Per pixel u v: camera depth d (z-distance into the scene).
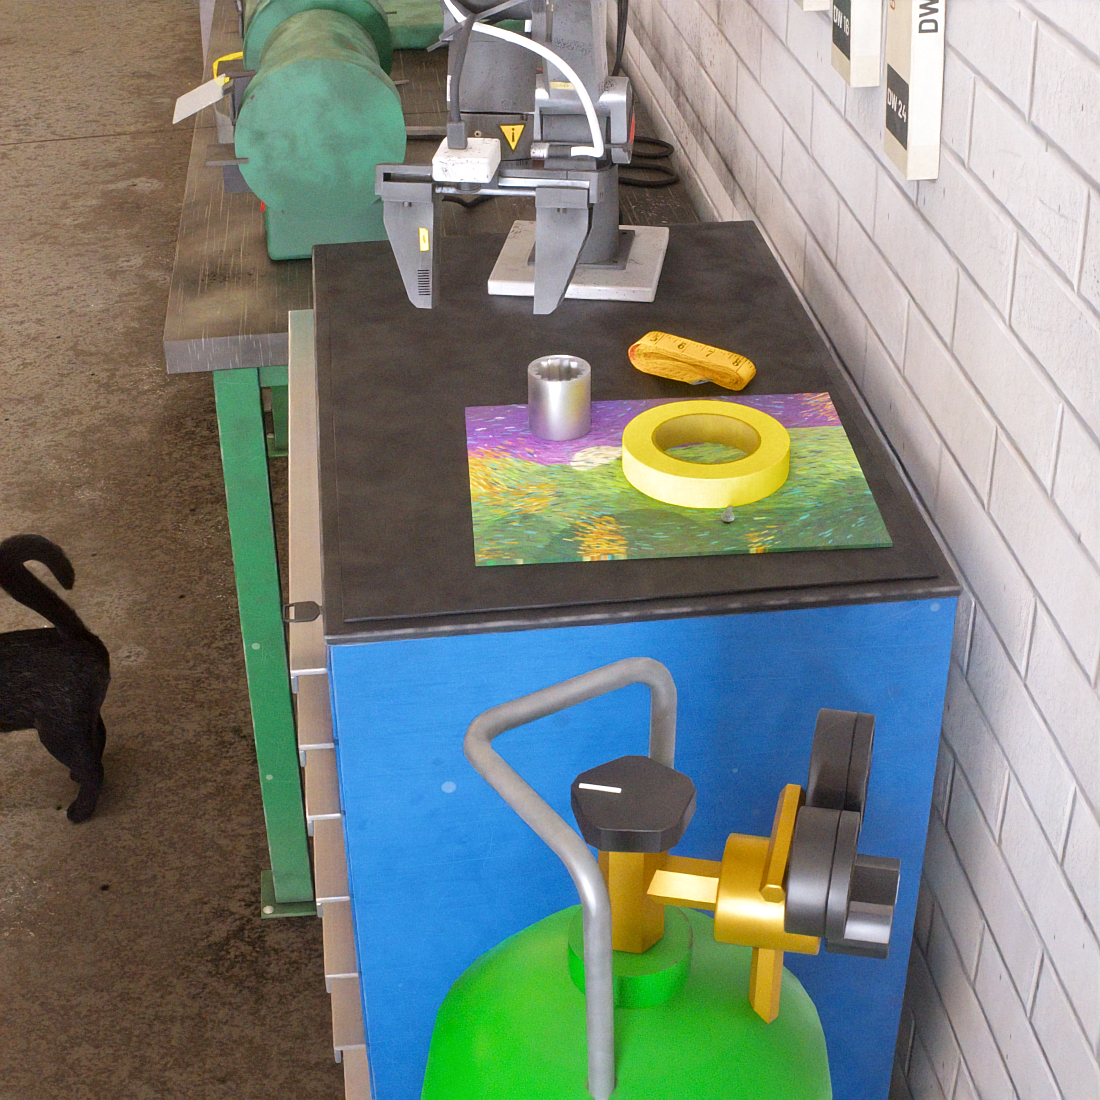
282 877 2.429
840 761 0.788
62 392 3.743
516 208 2.270
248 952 2.382
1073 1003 1.251
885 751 1.363
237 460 2.106
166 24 6.056
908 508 1.383
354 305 1.693
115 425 3.617
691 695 1.314
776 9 1.894
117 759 2.725
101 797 2.650
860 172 1.641
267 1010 2.293
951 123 1.379
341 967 1.468
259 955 2.377
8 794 2.654
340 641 1.253
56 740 2.513
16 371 3.831
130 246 4.394
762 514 1.365
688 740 1.334
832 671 1.318
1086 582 1.188
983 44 1.290
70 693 2.496
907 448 1.571
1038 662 1.288
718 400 1.518
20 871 2.512
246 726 2.793
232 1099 2.166
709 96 2.281
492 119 1.208
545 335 1.633
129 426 3.612
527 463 1.433
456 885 1.379
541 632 1.271
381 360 1.595
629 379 1.559
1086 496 1.177
